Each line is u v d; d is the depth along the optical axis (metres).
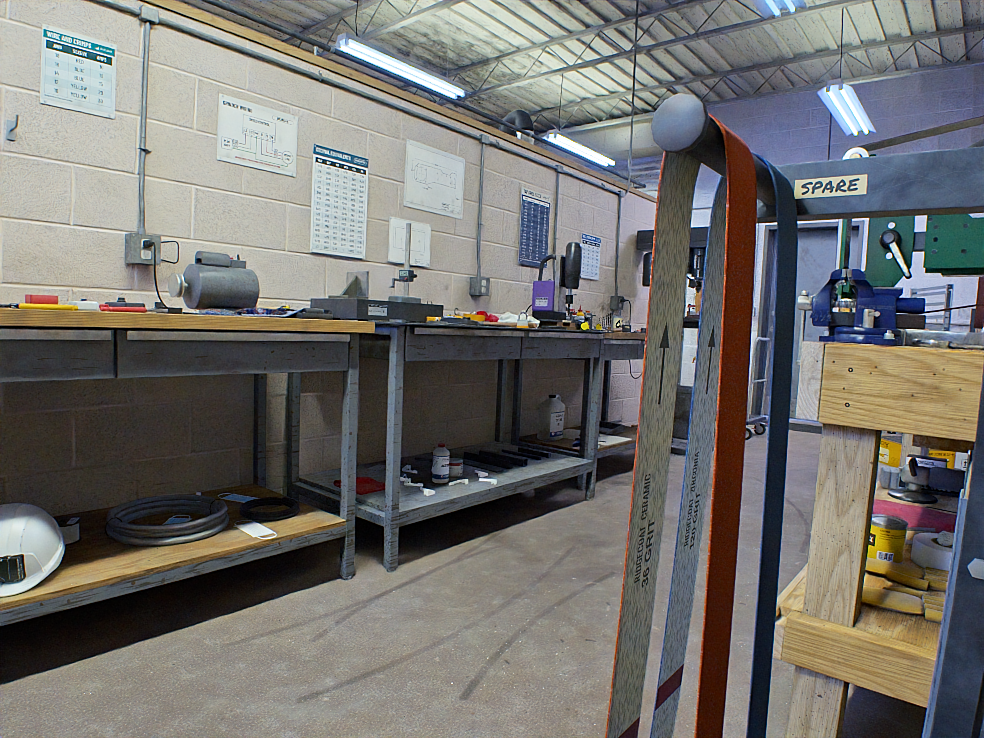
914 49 5.330
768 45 5.601
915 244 1.255
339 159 2.724
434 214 3.216
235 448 2.492
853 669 1.037
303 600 1.963
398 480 2.211
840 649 1.050
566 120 8.102
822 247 6.637
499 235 3.629
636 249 4.936
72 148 1.940
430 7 4.599
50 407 1.966
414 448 3.262
